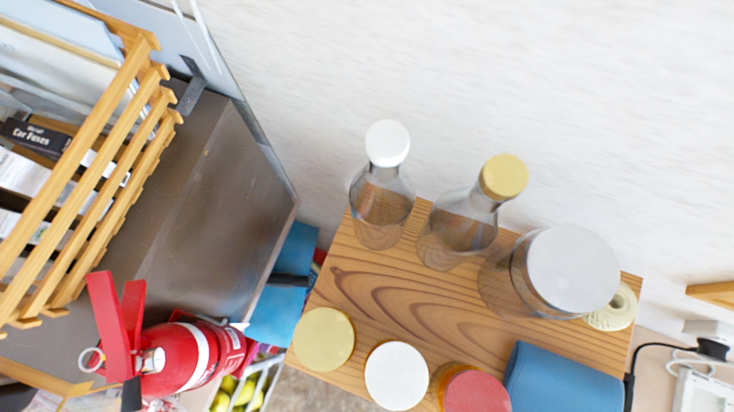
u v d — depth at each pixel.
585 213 0.520
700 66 0.274
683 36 0.259
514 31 0.298
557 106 0.354
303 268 1.144
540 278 0.412
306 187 0.920
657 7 0.248
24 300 0.428
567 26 0.279
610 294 0.406
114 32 0.407
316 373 0.559
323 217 1.153
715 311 0.673
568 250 0.418
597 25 0.271
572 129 0.376
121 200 0.476
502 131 0.420
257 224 0.832
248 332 1.103
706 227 0.450
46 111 0.559
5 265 0.349
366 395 0.551
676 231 0.480
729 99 0.290
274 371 1.695
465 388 0.451
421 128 0.476
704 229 0.455
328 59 0.419
